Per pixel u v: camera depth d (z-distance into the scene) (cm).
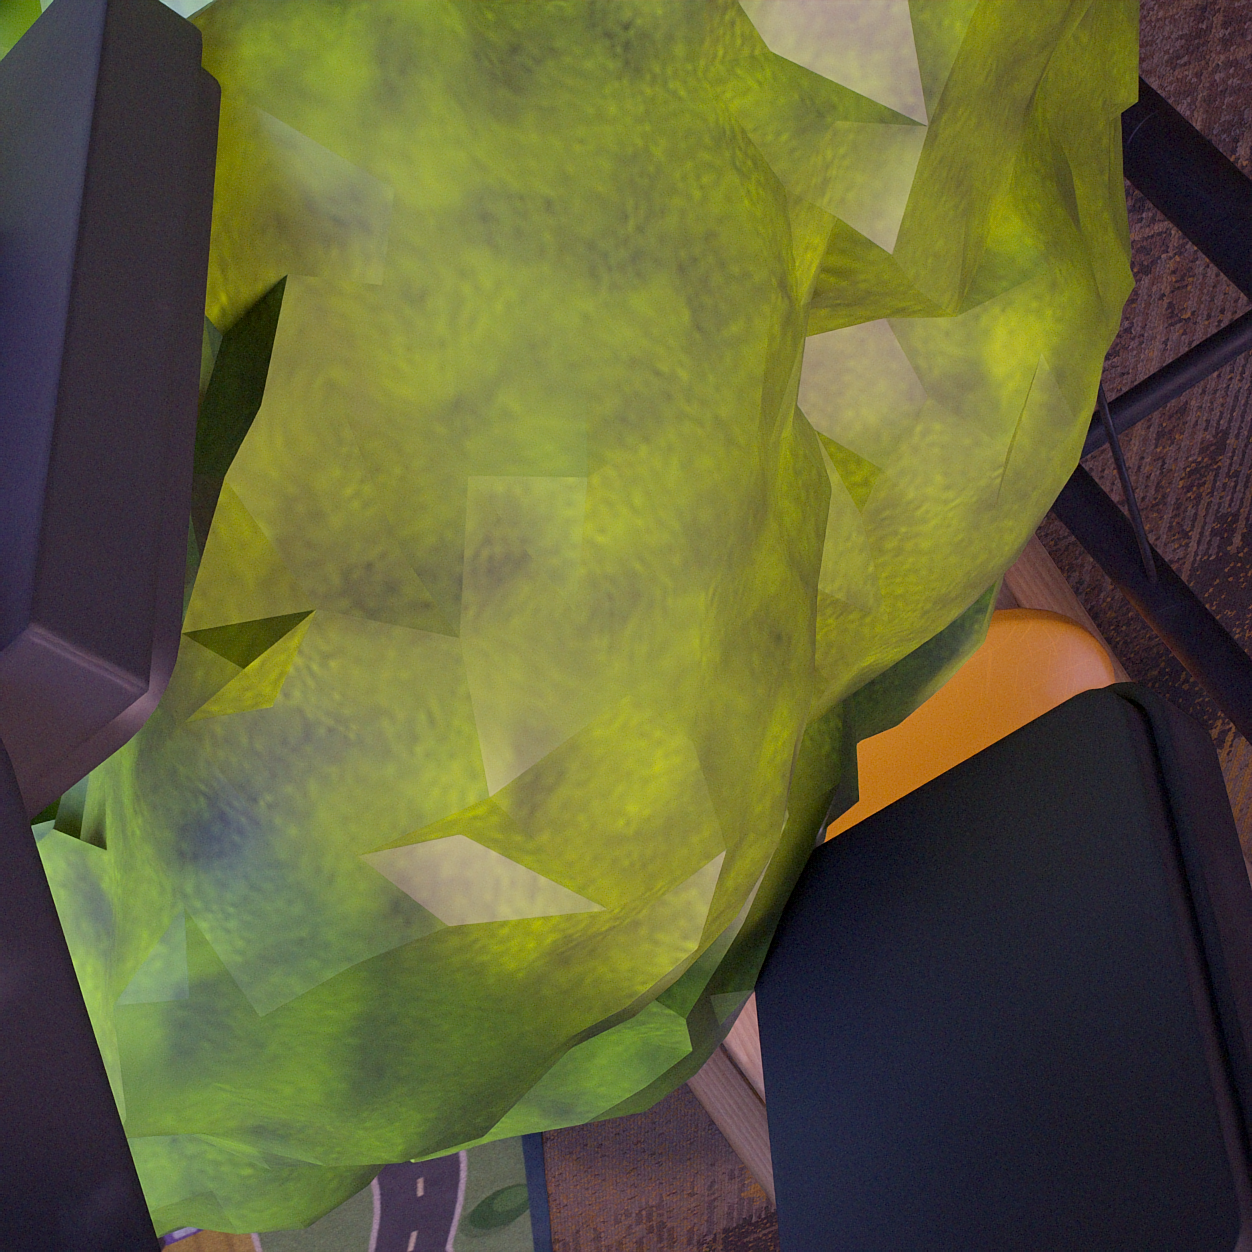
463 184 10.7
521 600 10.8
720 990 15.4
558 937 11.5
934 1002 14.3
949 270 12.9
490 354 10.7
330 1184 14.3
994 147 13.0
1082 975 13.5
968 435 13.5
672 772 11.4
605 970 12.0
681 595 11.1
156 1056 12.2
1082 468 139.7
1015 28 12.3
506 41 11.0
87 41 10.3
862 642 14.3
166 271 9.7
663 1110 225.6
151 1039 12.1
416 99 10.7
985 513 13.9
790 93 11.7
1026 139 13.6
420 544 10.8
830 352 13.2
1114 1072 13.0
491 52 11.0
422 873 11.1
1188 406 179.1
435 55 10.8
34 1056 7.7
